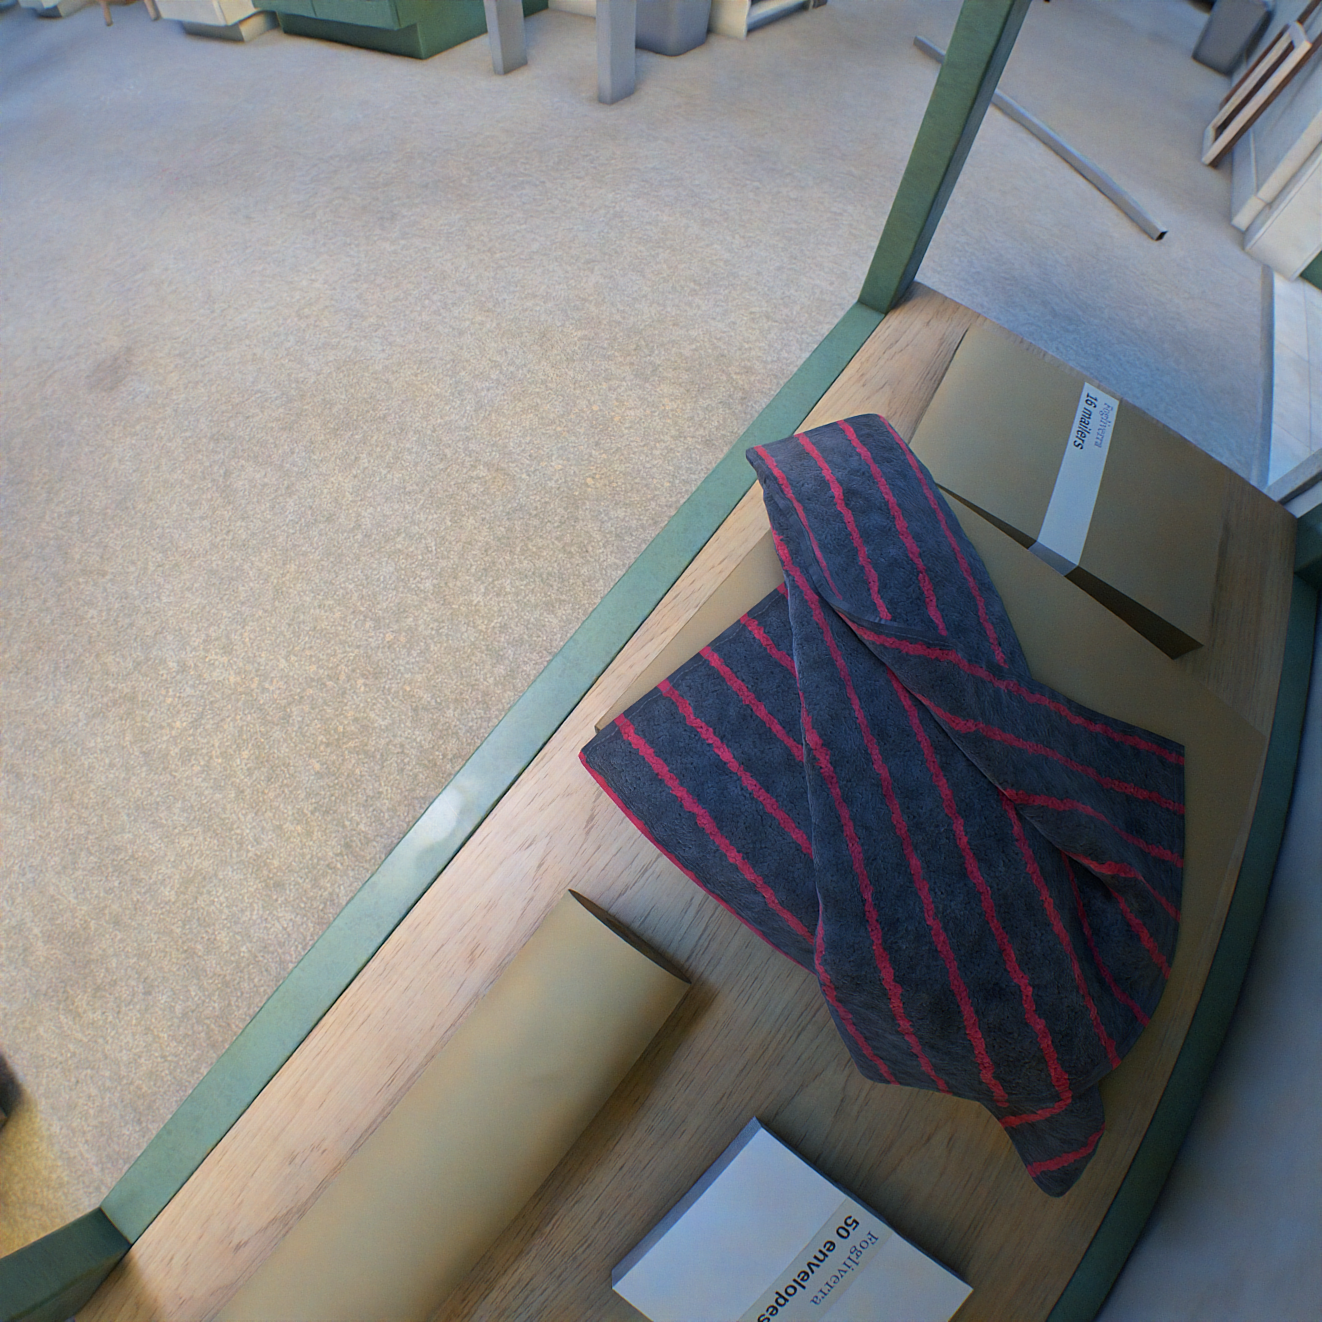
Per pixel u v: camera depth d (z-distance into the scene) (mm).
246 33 1475
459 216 1011
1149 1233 280
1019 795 274
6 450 791
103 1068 463
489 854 396
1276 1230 210
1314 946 317
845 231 1011
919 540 339
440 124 1171
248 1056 332
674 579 486
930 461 494
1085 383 544
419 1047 342
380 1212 236
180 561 709
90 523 732
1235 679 453
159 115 1284
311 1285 217
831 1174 311
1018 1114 255
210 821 579
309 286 931
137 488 757
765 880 280
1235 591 491
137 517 737
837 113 1225
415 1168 247
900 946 255
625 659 457
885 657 300
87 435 800
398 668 657
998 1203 297
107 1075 461
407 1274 223
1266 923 370
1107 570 453
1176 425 844
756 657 326
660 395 827
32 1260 210
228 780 598
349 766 610
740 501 519
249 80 1343
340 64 1354
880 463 366
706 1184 300
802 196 1056
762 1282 269
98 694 632
